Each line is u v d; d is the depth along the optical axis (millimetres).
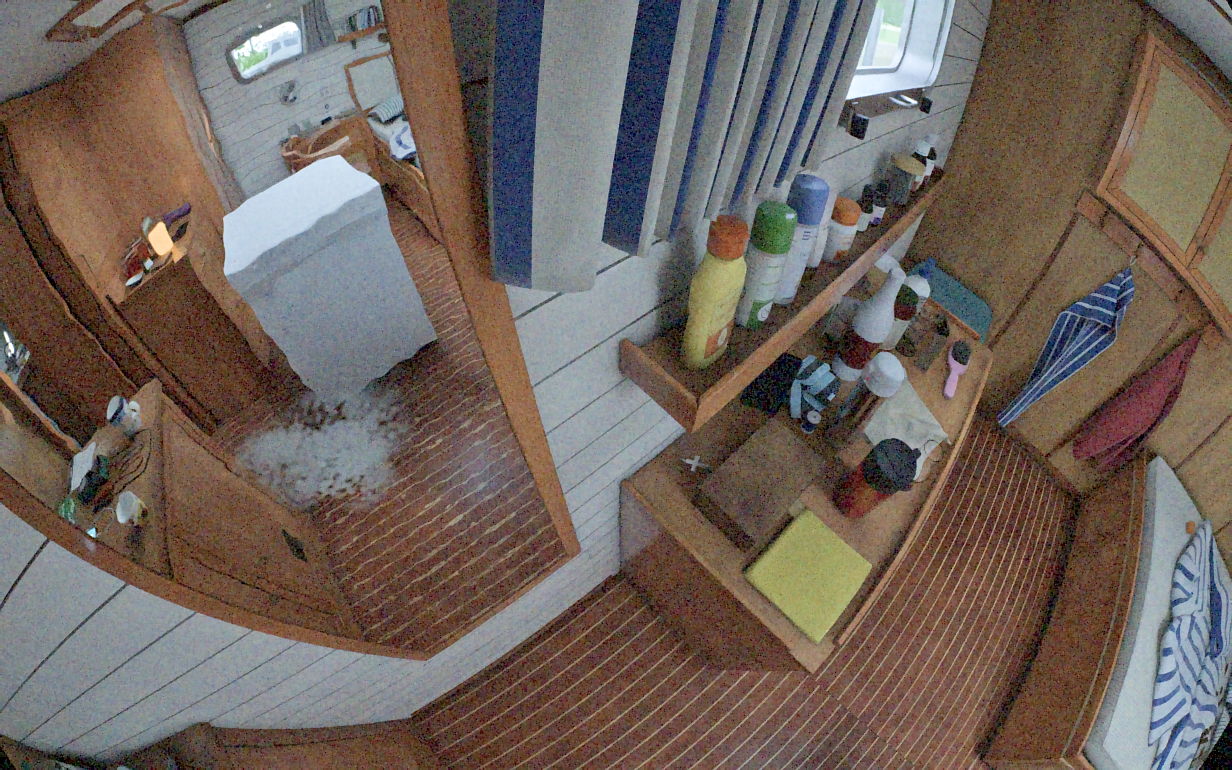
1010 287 1265
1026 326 1263
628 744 960
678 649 1151
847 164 579
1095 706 361
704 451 767
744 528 604
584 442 537
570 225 198
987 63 883
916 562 1240
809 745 897
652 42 153
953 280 1464
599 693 1069
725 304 388
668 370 457
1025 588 1063
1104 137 631
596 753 942
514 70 144
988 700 826
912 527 625
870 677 1010
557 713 1027
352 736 659
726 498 637
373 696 650
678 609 952
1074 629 712
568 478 574
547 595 924
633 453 683
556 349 383
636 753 940
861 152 592
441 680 873
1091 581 785
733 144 230
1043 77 727
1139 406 773
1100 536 880
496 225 205
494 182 187
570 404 458
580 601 1213
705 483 655
